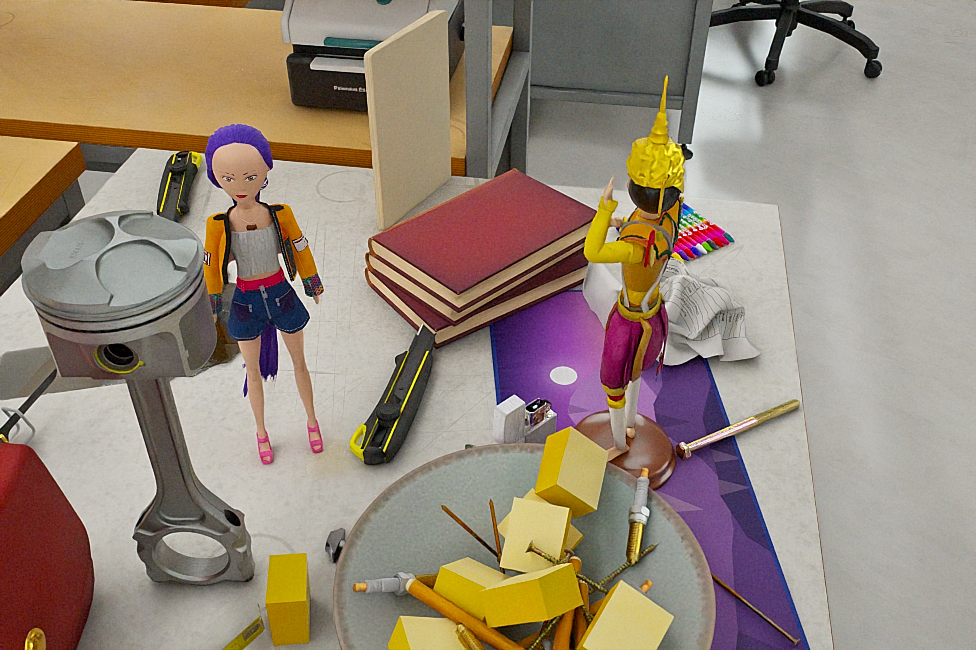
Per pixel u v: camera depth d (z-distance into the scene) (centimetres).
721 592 71.3
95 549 74.1
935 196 260.1
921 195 260.4
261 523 76.2
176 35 151.4
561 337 94.1
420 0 123.0
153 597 70.8
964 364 206.7
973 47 337.7
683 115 267.3
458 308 89.1
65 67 142.0
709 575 66.5
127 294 51.4
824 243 242.2
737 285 101.1
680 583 67.0
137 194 114.5
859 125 291.7
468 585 64.3
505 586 61.4
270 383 88.9
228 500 78.0
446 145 114.2
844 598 160.5
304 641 67.8
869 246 241.3
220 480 79.7
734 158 275.6
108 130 127.8
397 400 85.1
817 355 208.7
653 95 267.4
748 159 275.2
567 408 86.4
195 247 54.5
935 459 185.1
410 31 100.0
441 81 108.5
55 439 83.2
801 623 69.4
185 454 63.7
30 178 117.2
